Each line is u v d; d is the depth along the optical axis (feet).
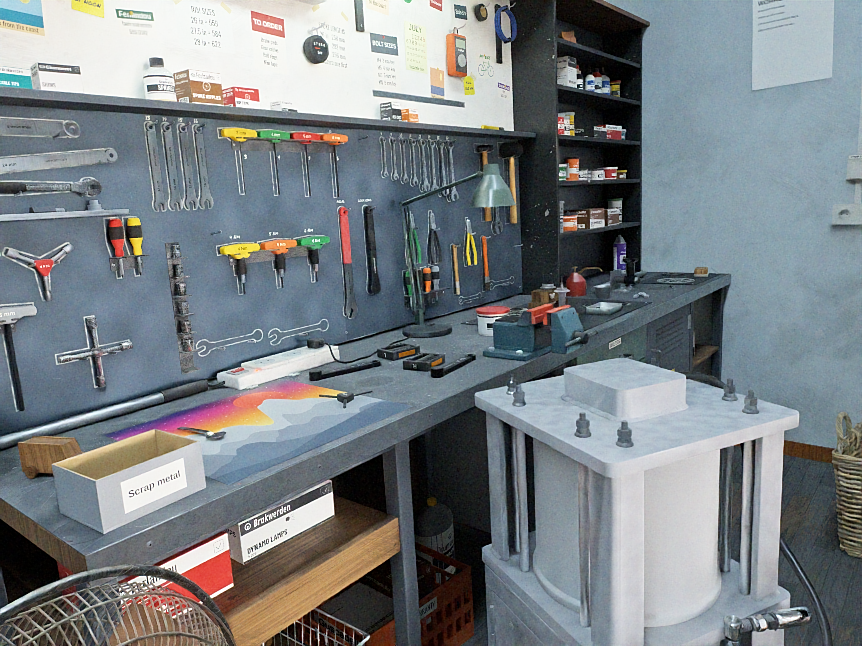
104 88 4.473
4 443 3.909
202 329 5.124
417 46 6.935
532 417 3.903
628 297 8.194
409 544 4.397
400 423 4.093
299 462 3.471
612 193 10.728
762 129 9.268
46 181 4.178
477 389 4.738
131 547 2.774
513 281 8.677
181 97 4.751
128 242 4.618
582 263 10.398
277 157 5.564
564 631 3.750
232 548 3.883
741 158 9.506
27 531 3.056
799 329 9.419
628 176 10.508
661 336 7.947
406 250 6.600
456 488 7.322
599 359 6.474
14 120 4.002
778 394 9.753
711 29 9.458
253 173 5.388
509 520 4.629
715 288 9.260
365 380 5.019
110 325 4.562
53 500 3.171
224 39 5.157
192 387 4.858
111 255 4.532
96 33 4.407
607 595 3.425
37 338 4.203
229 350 5.330
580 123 10.000
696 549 3.738
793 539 7.492
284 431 3.960
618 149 10.534
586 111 10.127
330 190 6.056
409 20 6.816
